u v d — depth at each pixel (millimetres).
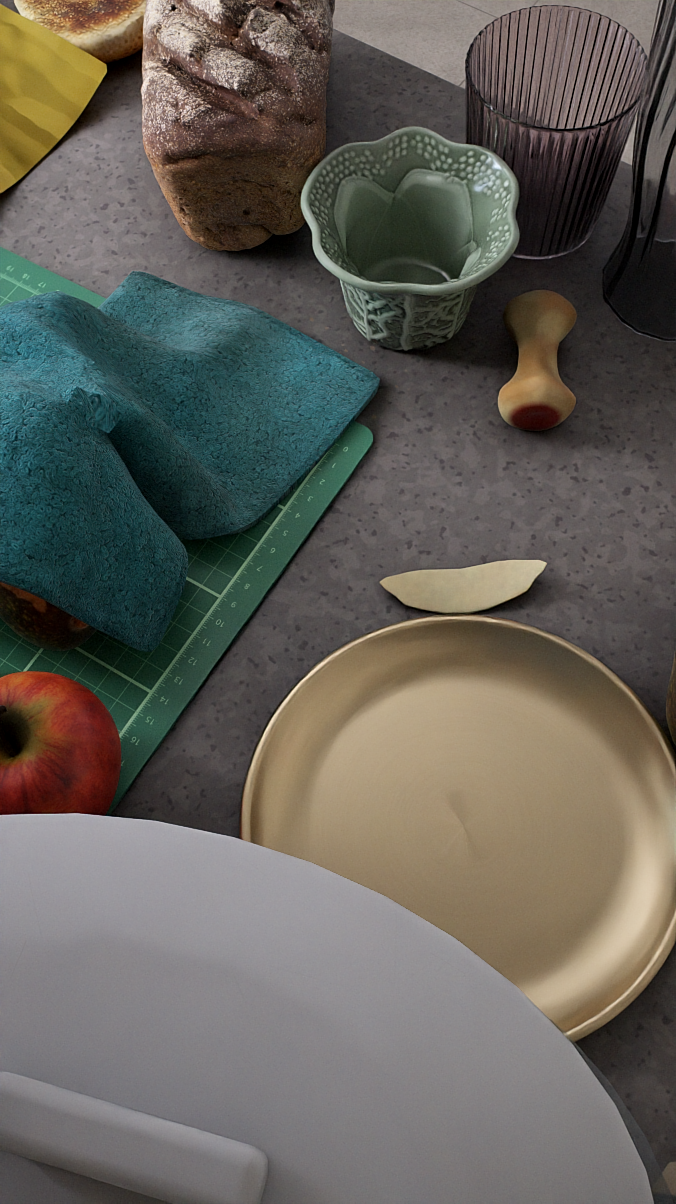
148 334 530
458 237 528
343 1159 175
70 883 197
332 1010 185
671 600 477
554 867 429
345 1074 180
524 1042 186
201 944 190
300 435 507
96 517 425
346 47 629
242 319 533
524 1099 181
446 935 196
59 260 567
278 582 485
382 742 452
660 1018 405
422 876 428
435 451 512
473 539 492
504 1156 177
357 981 188
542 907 422
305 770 447
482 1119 179
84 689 414
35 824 204
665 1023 405
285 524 494
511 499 500
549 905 423
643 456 508
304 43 495
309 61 494
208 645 470
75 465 421
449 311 509
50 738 391
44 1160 164
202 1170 161
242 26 495
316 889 198
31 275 559
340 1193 173
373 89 614
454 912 422
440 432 517
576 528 493
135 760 449
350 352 537
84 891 196
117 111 612
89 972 188
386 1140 176
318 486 502
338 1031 183
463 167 509
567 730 452
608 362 531
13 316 471
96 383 443
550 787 442
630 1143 181
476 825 436
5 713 395
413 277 548
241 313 537
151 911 193
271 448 504
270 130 488
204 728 457
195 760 451
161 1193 161
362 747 451
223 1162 162
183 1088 179
